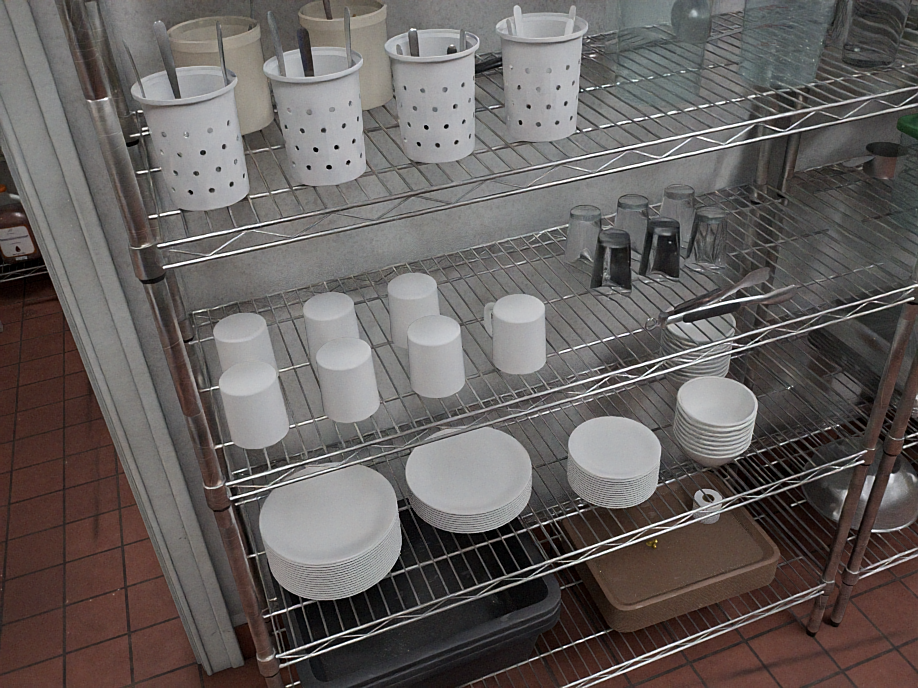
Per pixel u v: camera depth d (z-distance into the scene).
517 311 1.261
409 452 1.729
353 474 1.533
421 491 1.545
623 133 1.643
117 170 0.865
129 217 0.896
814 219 1.959
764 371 2.187
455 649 1.578
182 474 1.666
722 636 2.029
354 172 1.029
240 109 1.144
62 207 1.320
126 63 1.258
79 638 2.110
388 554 1.437
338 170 1.013
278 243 0.973
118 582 2.247
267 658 1.345
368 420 1.792
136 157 1.289
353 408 1.208
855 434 2.291
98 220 1.345
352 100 0.983
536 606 1.635
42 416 2.830
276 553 1.383
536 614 1.620
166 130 0.925
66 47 1.219
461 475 1.589
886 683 1.912
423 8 1.375
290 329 1.604
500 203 1.625
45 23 1.193
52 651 2.083
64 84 1.243
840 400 2.378
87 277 1.393
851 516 1.777
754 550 1.890
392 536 1.438
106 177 1.334
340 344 1.213
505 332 1.259
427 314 1.333
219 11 1.267
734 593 1.857
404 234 1.585
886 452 1.709
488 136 1.540
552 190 1.653
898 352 1.532
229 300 1.525
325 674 1.717
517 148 1.575
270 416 1.168
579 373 1.907
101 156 1.315
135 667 2.036
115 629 2.127
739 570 1.828
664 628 2.055
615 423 1.636
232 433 1.185
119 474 2.584
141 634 2.111
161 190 1.377
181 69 0.986
